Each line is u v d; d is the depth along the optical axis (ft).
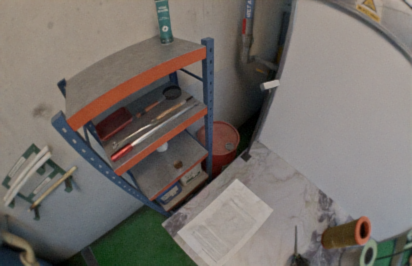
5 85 0.576
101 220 3.565
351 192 1.984
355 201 1.931
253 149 3.516
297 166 3.030
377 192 1.391
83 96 1.091
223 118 5.456
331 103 1.759
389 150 1.070
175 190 3.748
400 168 0.877
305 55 1.705
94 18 1.223
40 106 1.228
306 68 1.813
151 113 2.265
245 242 2.247
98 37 1.441
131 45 1.851
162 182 2.937
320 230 2.137
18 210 1.068
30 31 0.591
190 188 4.211
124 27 1.620
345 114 1.628
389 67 0.709
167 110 2.228
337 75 1.466
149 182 2.931
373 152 1.368
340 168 2.075
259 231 2.357
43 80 1.116
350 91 1.404
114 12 1.365
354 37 0.962
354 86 1.316
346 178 2.015
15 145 0.982
